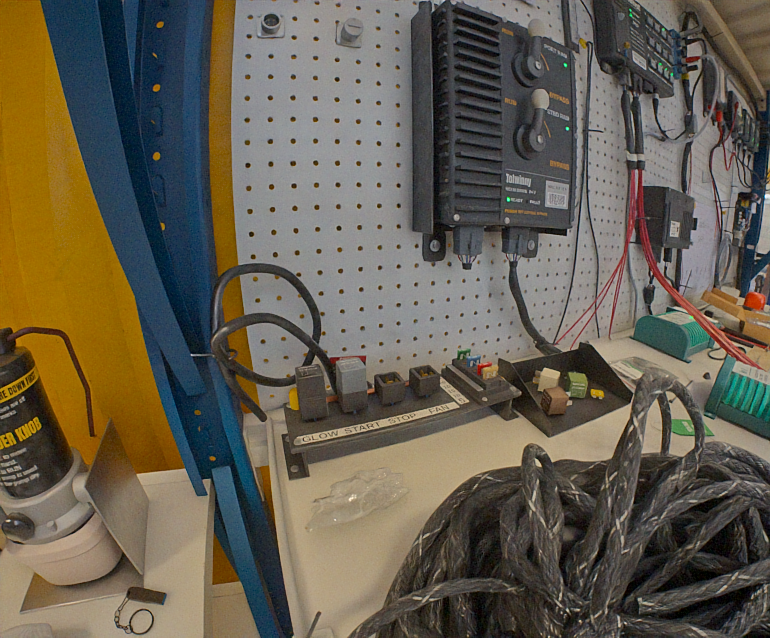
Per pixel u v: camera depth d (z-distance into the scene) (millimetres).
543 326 550
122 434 428
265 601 313
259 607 308
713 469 134
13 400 160
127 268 179
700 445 139
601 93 456
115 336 405
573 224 411
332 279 389
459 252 387
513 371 400
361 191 369
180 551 261
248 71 281
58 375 356
